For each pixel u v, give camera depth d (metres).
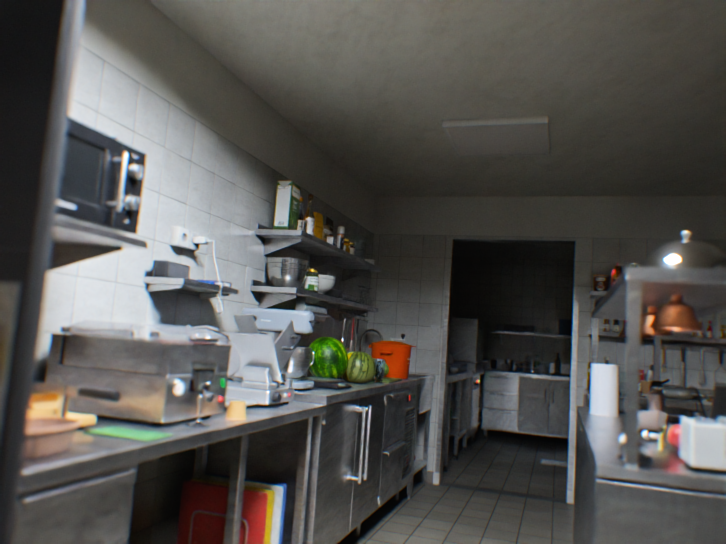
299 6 2.472
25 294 1.055
